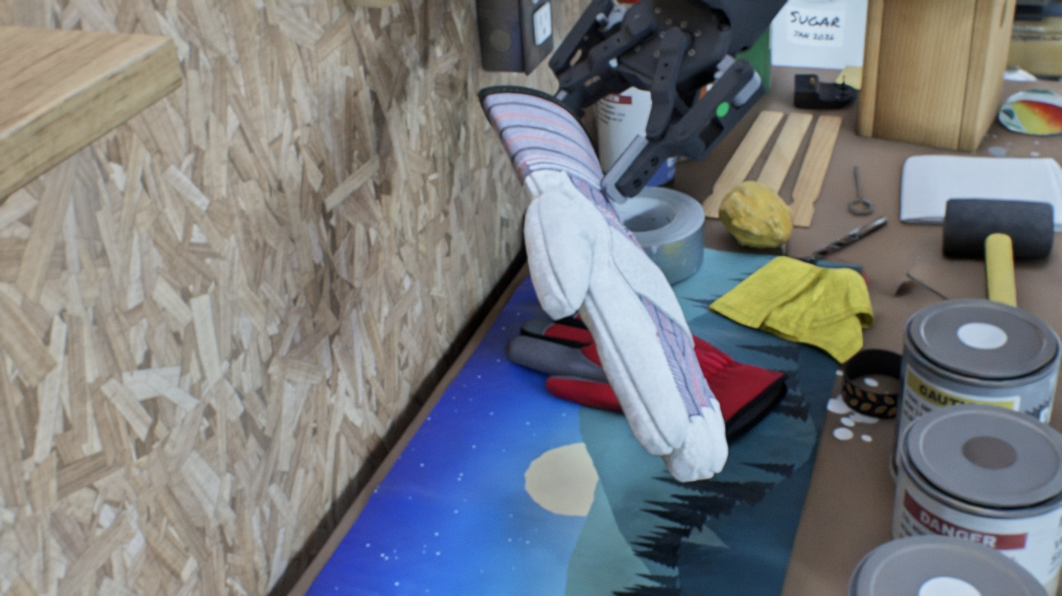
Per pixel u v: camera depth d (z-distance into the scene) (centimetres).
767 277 116.4
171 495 74.9
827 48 286.5
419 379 108.5
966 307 90.0
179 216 72.2
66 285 63.7
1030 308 112.3
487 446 99.1
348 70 89.4
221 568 81.3
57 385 64.0
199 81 72.4
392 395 103.5
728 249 125.2
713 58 69.1
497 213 121.8
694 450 58.0
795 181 137.8
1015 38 323.4
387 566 87.7
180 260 72.8
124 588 71.5
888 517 89.3
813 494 91.9
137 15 66.4
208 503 78.9
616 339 59.2
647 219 126.1
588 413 102.0
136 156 67.8
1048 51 317.7
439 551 88.5
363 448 99.5
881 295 115.8
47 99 37.6
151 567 73.8
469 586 85.3
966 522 72.4
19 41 42.7
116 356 68.2
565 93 73.7
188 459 76.1
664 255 117.0
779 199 121.8
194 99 72.2
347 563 88.2
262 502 85.3
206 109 73.4
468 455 98.2
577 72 73.8
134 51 41.0
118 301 67.8
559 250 58.0
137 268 69.0
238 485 82.0
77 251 64.2
